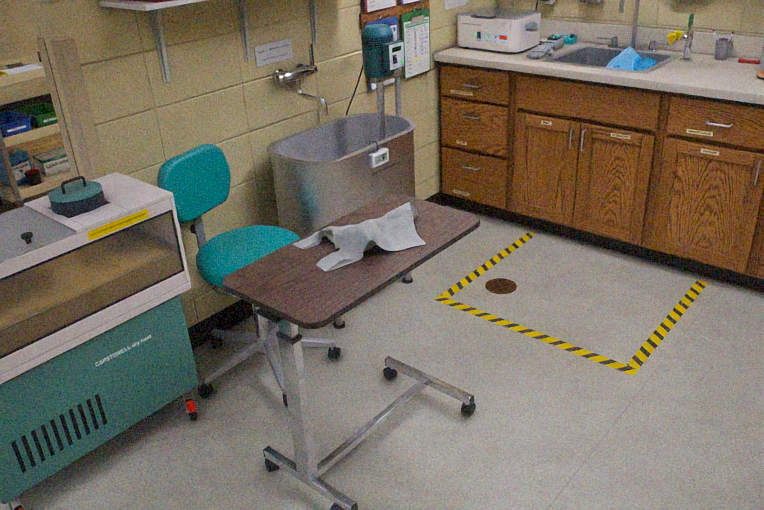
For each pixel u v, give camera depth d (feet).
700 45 11.032
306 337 9.108
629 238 11.013
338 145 10.401
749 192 9.533
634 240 10.965
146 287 7.258
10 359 6.316
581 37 12.274
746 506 6.776
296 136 9.694
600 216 11.231
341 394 8.627
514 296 10.479
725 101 9.352
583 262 11.307
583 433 7.806
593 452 7.538
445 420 8.114
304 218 9.115
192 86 8.547
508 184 12.228
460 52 11.966
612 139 10.560
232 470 7.560
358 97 10.911
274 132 9.772
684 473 7.200
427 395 8.531
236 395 8.705
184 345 7.897
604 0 11.826
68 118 7.698
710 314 9.790
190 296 9.405
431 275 11.170
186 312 9.425
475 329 9.751
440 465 7.482
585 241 11.930
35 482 6.885
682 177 10.101
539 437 7.786
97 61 7.539
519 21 11.339
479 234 12.397
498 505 6.957
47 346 6.565
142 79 8.007
